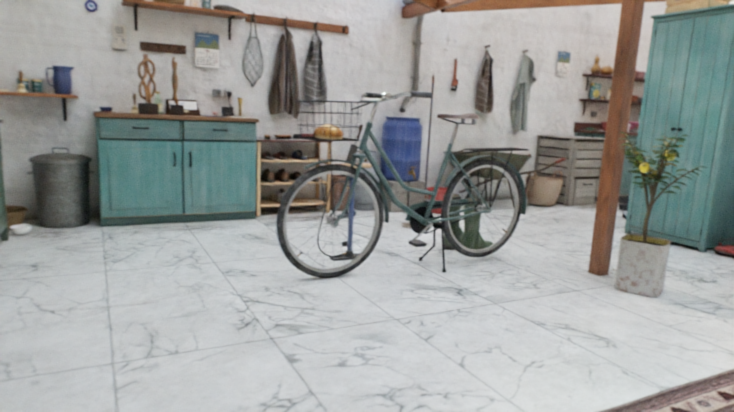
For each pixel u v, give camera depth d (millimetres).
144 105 4065
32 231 3827
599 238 3335
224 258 3367
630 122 6730
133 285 2795
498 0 5070
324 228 4357
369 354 2120
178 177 4213
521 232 4549
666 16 4276
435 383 1914
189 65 4521
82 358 1980
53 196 3888
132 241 3677
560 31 6309
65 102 4154
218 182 4359
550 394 1874
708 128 4026
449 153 3283
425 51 5531
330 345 2186
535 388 1911
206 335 2227
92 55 4185
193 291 2746
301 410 1703
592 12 6484
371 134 3018
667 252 3014
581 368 2082
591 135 6498
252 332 2278
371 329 2366
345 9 5055
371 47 5248
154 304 2544
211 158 4298
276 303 2630
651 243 3144
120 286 2771
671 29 4248
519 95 6122
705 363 2177
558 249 4004
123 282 2834
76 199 3977
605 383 1971
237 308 2541
